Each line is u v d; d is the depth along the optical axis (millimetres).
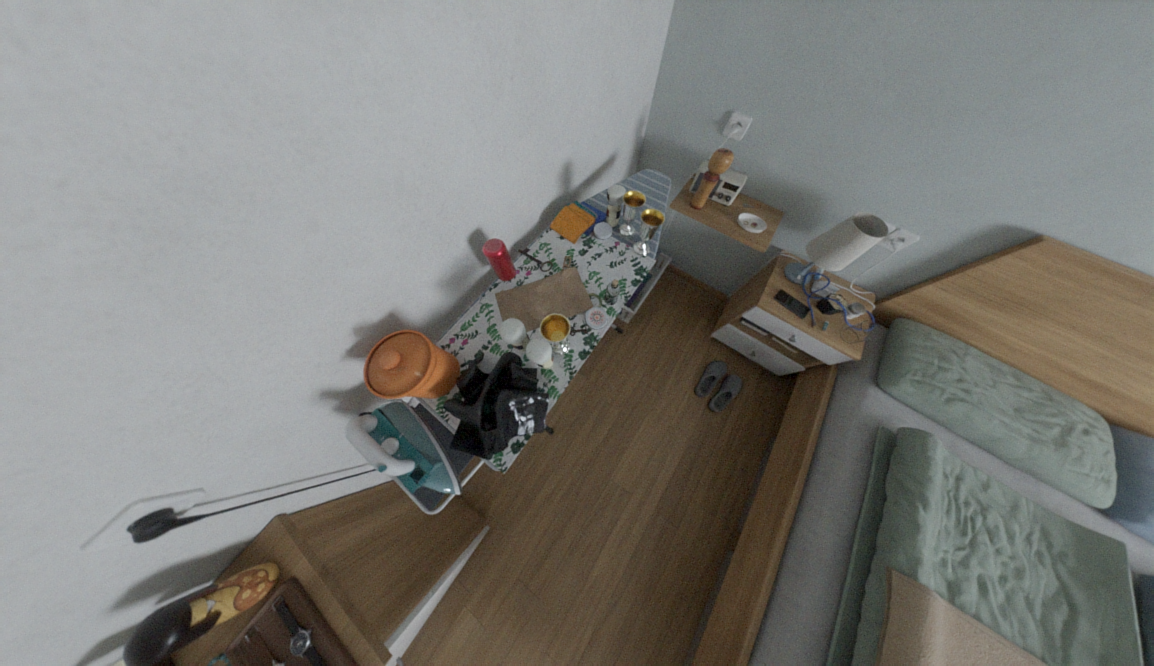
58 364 234
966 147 654
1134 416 831
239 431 408
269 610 490
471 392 592
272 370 403
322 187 335
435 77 374
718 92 877
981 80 569
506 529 1188
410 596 618
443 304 668
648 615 1063
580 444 1340
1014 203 675
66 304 222
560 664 1001
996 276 780
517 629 1044
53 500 274
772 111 832
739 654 746
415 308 594
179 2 194
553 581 1110
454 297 690
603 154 940
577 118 702
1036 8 477
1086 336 757
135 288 250
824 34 651
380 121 348
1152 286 615
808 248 974
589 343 651
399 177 410
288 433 485
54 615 324
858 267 1044
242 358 360
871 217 847
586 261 754
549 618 1059
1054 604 641
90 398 261
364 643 477
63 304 220
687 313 1651
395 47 318
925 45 578
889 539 700
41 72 167
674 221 1439
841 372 1100
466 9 357
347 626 487
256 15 226
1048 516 723
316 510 646
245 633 474
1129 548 764
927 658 558
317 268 382
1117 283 645
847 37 634
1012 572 672
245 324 343
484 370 622
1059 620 625
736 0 693
